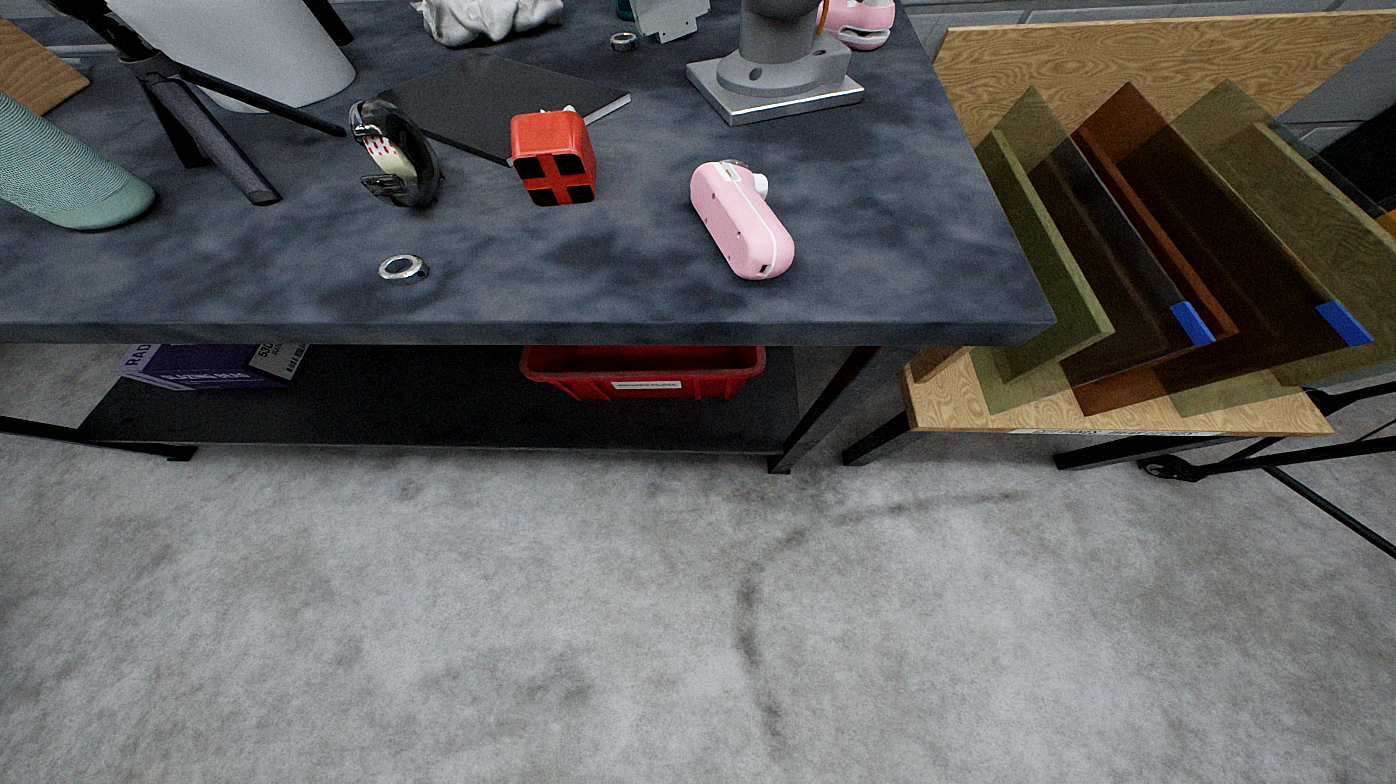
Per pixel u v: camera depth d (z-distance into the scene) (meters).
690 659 0.884
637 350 1.022
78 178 0.325
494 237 0.332
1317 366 0.622
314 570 1.010
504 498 1.076
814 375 1.214
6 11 0.628
